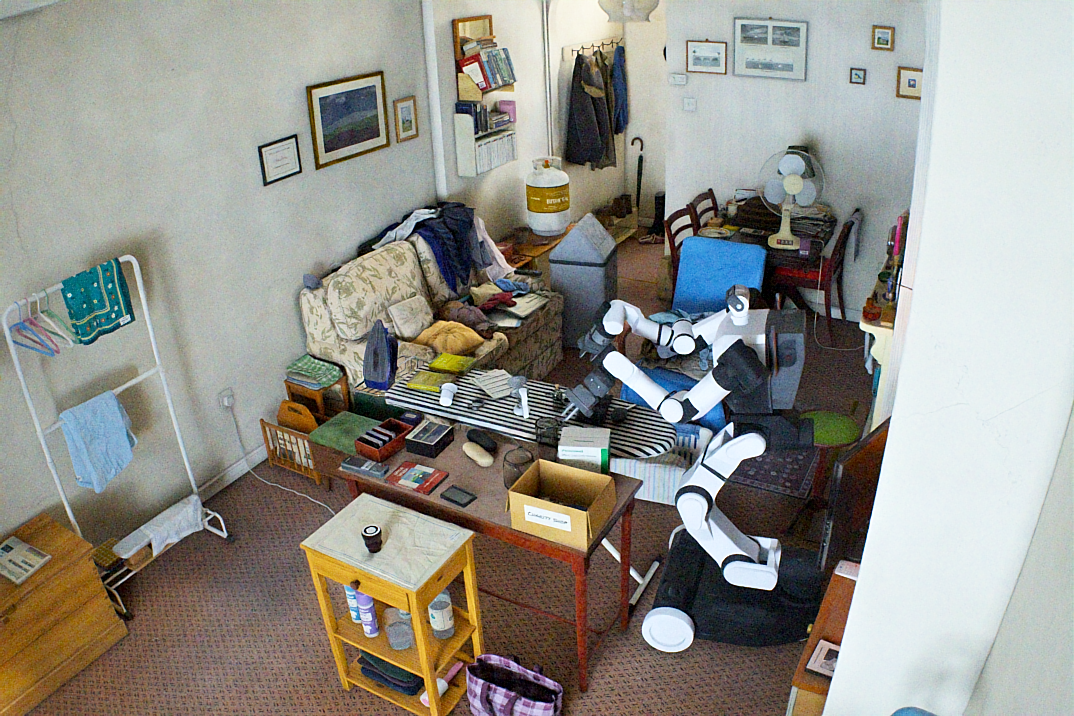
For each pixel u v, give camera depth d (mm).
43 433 2896
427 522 2675
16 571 2733
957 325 1407
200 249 3718
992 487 1493
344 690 2902
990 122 1231
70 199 3037
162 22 3219
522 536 2621
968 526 1553
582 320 5323
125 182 3264
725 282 4636
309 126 4177
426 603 2472
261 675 2961
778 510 3800
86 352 3256
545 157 5978
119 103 3139
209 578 3472
